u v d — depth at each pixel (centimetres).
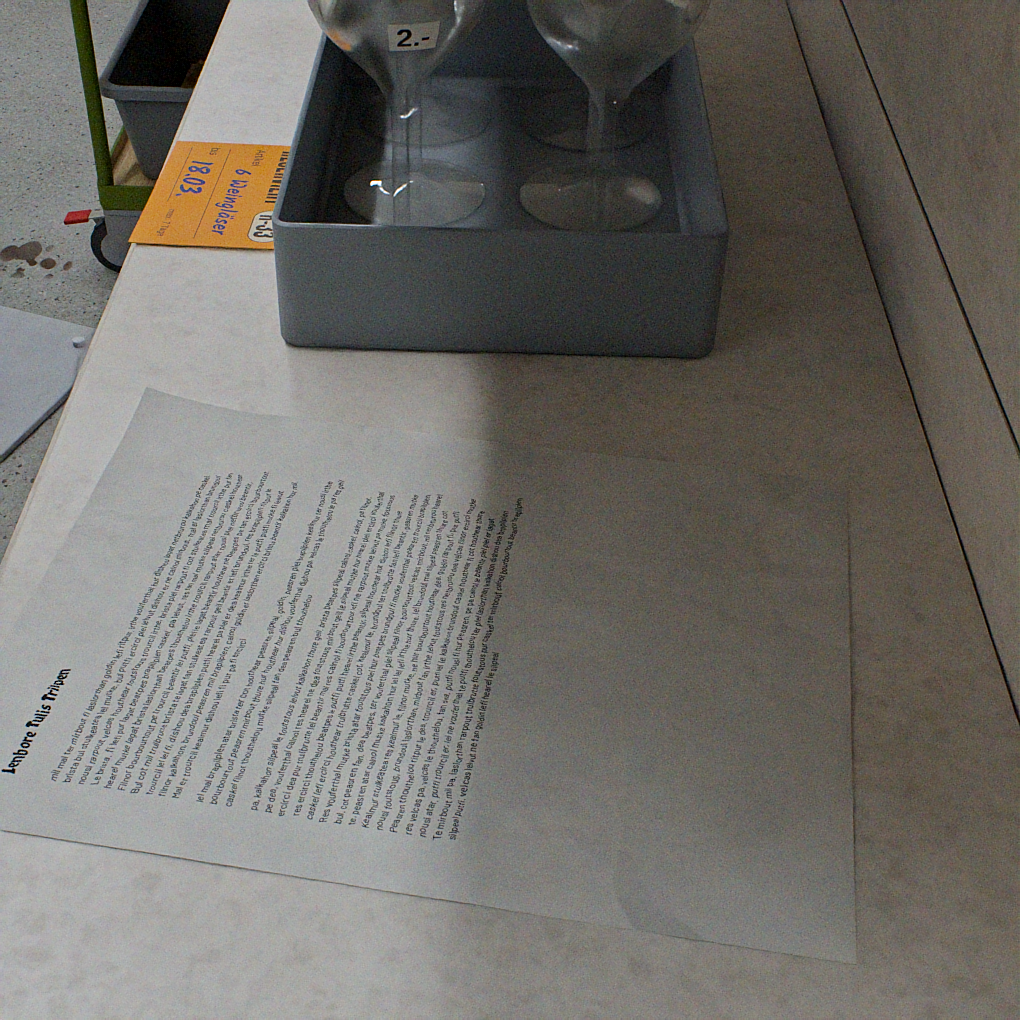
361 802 46.3
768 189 77.0
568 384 63.6
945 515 57.3
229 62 88.0
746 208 75.4
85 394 62.6
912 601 53.6
